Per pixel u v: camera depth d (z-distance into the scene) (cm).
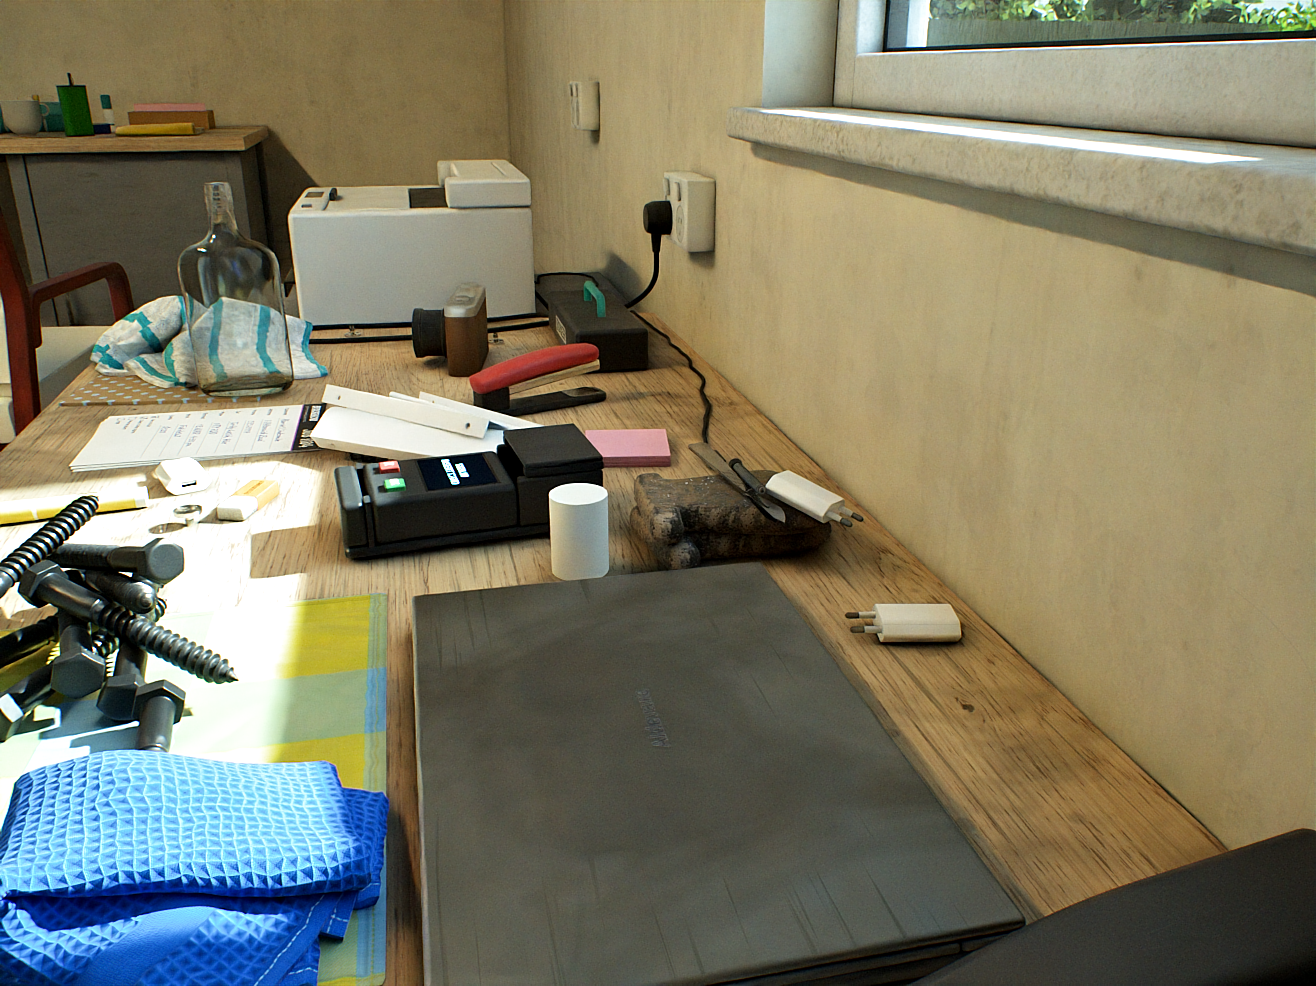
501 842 44.9
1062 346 61.0
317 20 329.9
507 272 157.8
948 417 75.0
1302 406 44.7
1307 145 52.6
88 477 91.8
